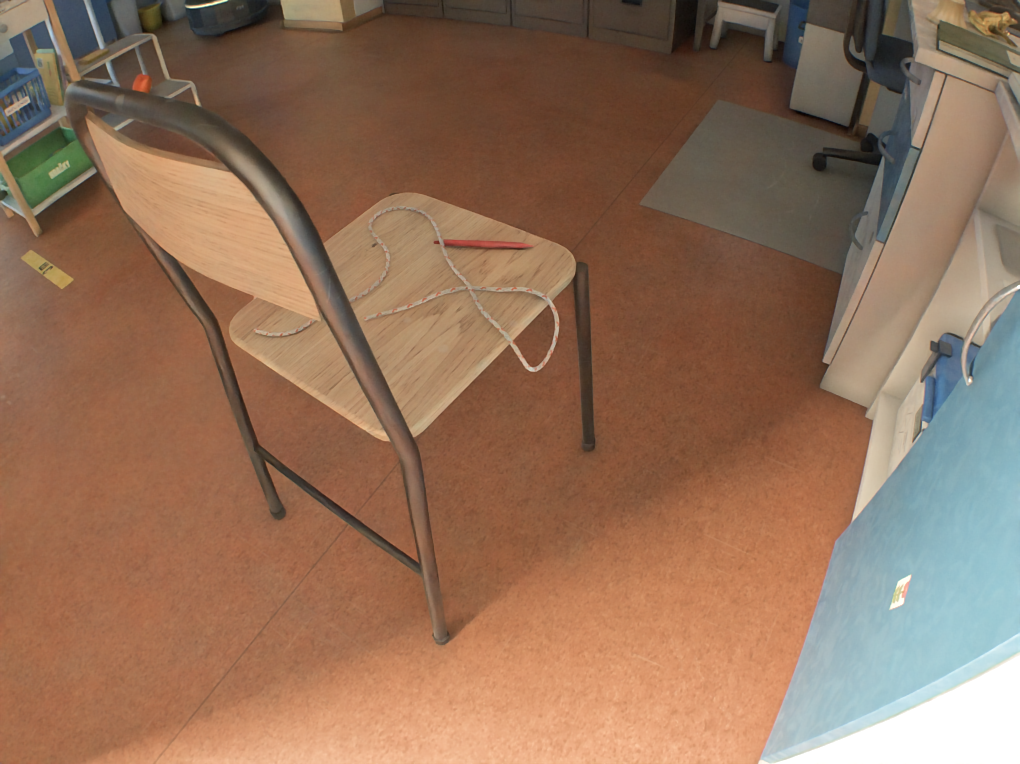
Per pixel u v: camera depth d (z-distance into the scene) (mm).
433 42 2710
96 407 1283
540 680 874
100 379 1343
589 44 2604
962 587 398
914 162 807
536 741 810
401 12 3084
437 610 836
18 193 1705
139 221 548
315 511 1091
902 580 540
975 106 687
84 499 1114
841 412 1172
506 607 958
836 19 1762
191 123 335
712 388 1235
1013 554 337
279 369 712
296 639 928
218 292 1529
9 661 867
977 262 813
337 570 1012
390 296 784
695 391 1233
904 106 978
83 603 959
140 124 2394
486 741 814
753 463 1109
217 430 1225
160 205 455
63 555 1025
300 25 3082
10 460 1184
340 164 1932
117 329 1462
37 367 1387
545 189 1755
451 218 893
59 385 1338
